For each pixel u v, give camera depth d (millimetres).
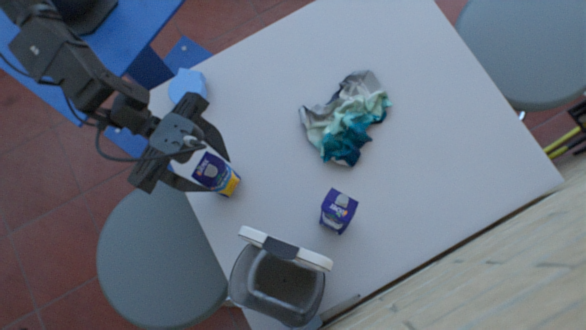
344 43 793
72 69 449
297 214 732
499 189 712
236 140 770
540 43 906
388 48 783
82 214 1580
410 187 725
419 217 713
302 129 764
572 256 333
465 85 755
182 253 876
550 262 351
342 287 700
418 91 760
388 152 741
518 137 728
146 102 500
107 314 1493
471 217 706
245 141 768
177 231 887
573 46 899
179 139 443
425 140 740
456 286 447
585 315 223
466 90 753
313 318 634
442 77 762
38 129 1670
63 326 1498
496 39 917
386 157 740
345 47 791
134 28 833
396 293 613
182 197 904
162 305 859
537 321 250
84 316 1499
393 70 773
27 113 1689
